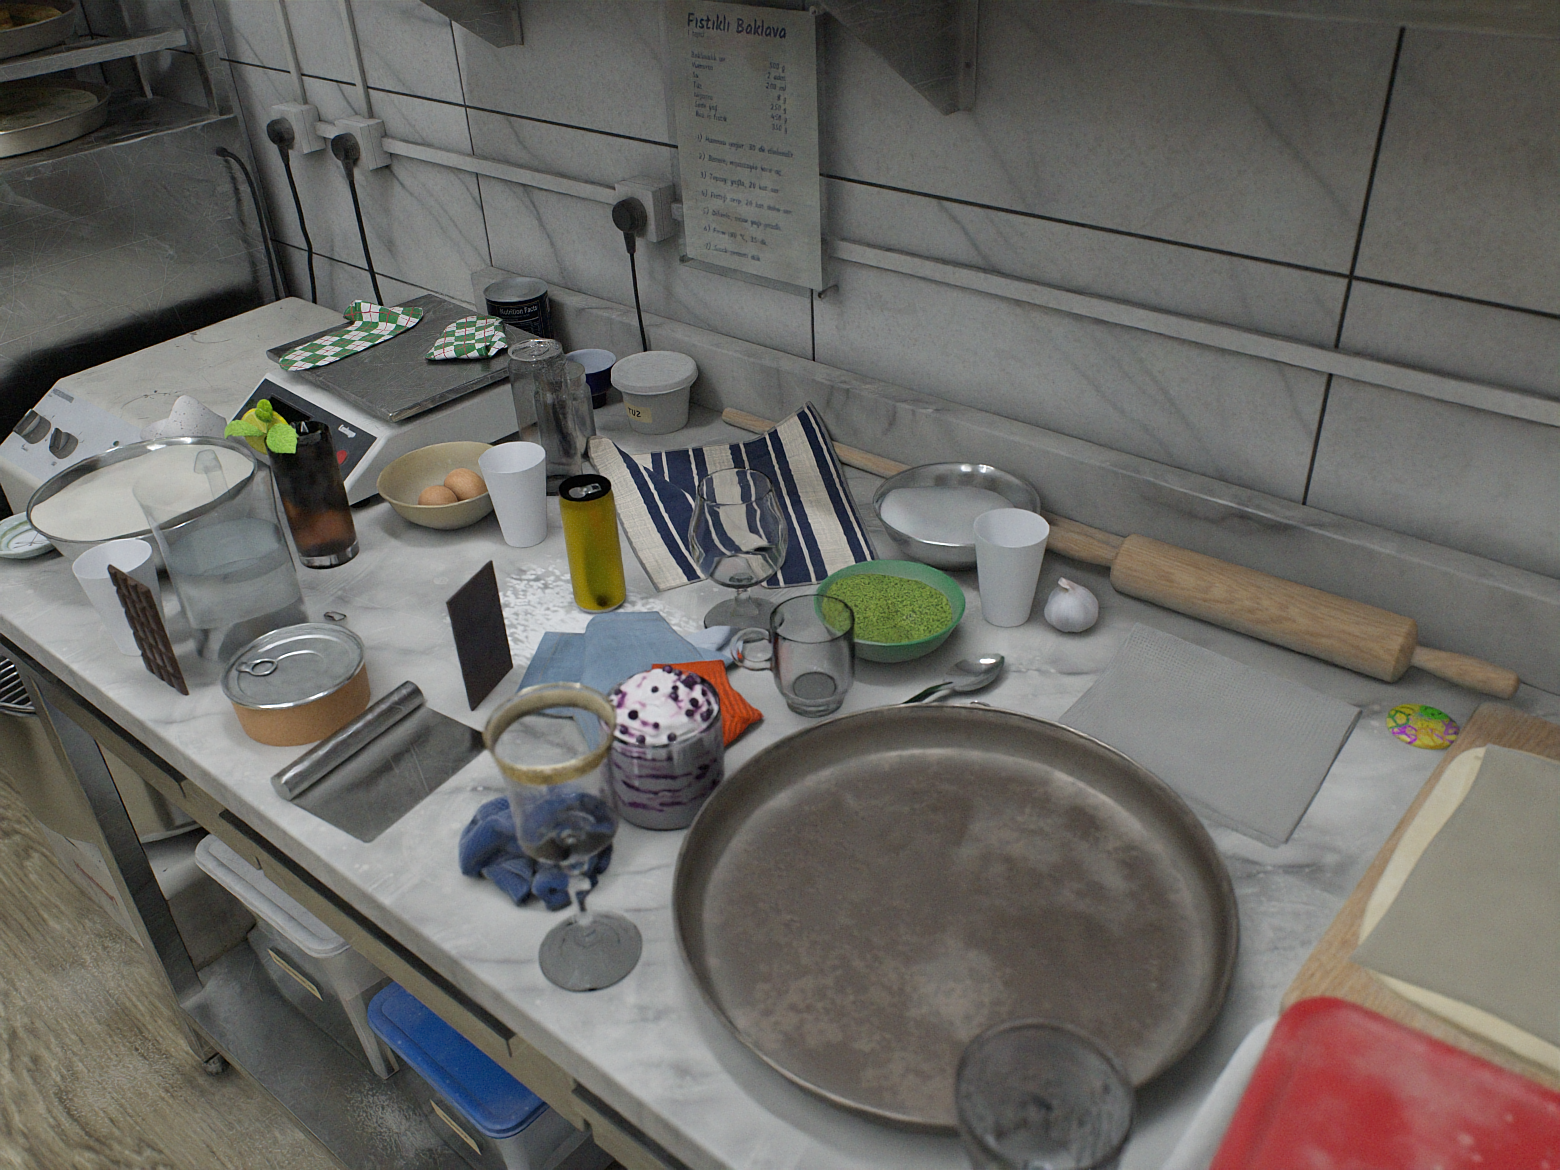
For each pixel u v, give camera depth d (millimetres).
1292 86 1088
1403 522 1197
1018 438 1386
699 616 1292
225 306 2174
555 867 976
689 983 916
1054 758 1077
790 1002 897
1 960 2129
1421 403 1138
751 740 1131
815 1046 867
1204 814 1029
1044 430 1399
